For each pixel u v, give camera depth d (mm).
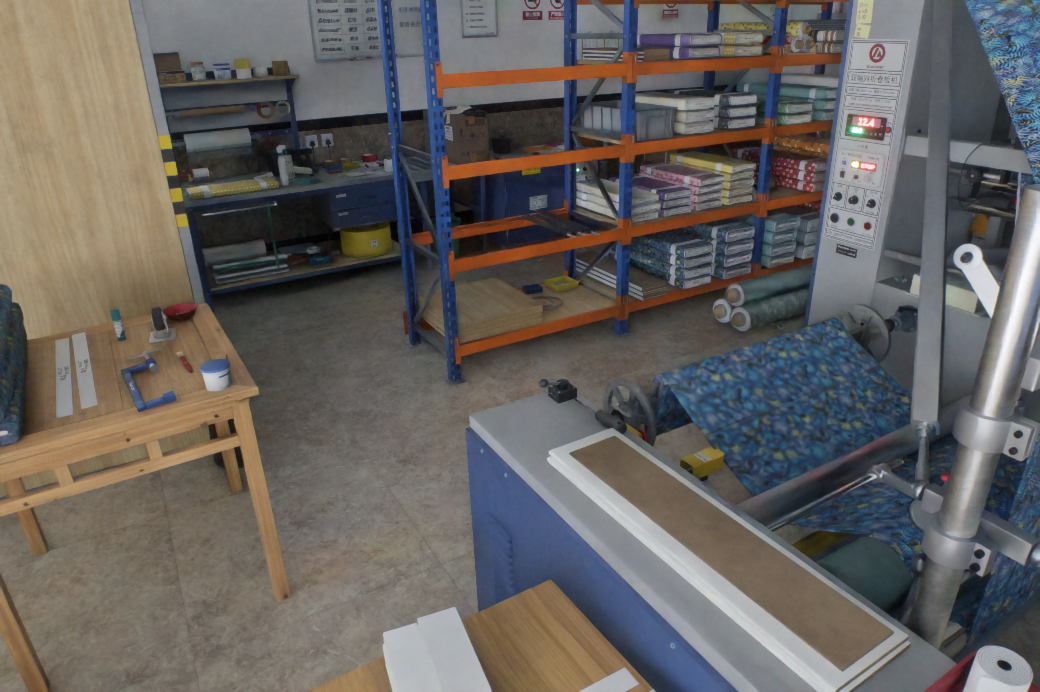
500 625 1292
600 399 3413
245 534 2555
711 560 1216
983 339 2274
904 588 1334
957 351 2361
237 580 2338
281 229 5363
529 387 3546
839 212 2641
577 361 3804
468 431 1758
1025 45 1257
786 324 4187
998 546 996
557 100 6167
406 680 1098
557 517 1440
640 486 1418
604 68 3432
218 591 2292
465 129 5070
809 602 1119
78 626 2157
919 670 1030
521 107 6016
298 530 2570
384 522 2602
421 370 3754
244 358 3951
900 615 1208
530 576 1620
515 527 1631
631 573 1247
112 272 2638
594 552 1341
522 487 1543
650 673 1239
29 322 2552
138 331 2325
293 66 5025
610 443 1567
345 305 4671
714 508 1347
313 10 4955
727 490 2723
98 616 2195
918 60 2273
